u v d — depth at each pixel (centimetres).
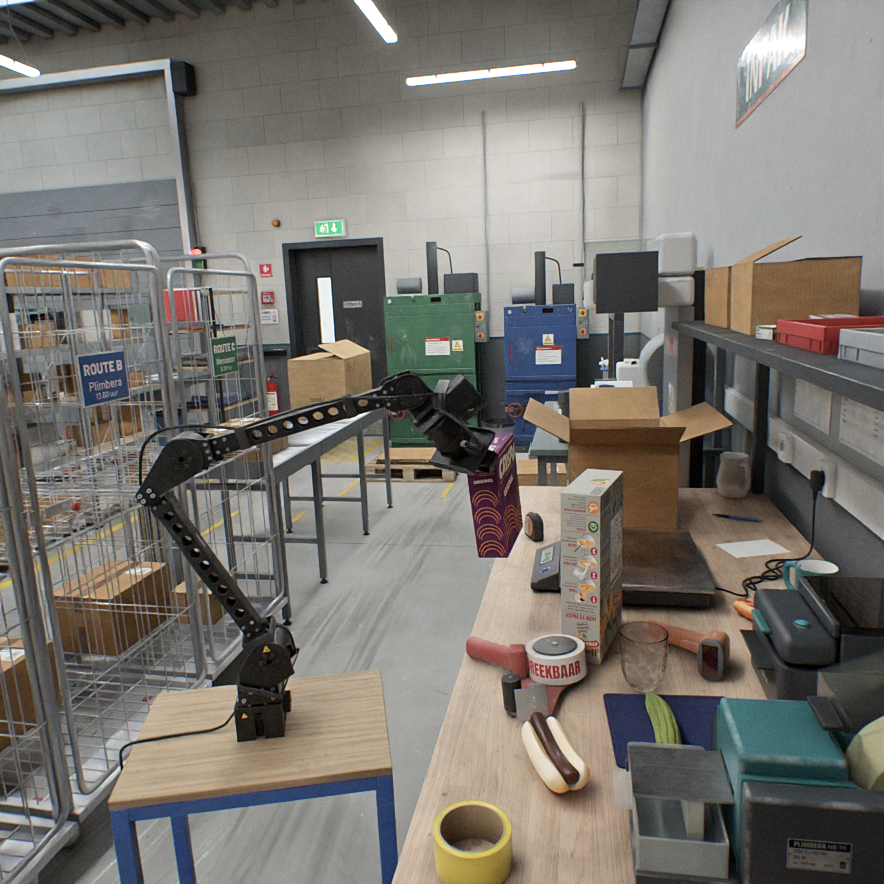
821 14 180.0
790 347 114.7
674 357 245.7
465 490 580.1
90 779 214.9
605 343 736.2
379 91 729.5
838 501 161.6
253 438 122.8
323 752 123.3
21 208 831.2
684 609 147.8
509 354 695.7
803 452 187.1
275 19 735.2
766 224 234.8
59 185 820.7
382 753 122.3
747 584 157.9
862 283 155.0
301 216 772.1
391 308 701.0
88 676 273.7
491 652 126.9
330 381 466.1
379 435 827.1
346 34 724.4
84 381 199.5
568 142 703.9
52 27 776.8
